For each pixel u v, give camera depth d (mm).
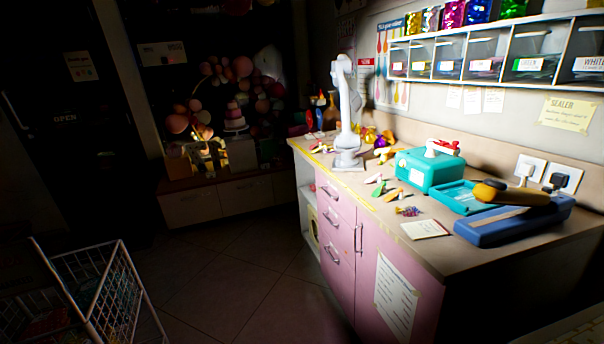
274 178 2552
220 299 1761
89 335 759
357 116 2036
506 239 717
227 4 2186
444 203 838
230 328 1559
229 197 2498
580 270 837
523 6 791
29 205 2507
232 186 2462
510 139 991
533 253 695
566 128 825
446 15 1003
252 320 1594
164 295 1838
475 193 679
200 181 2431
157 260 2189
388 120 1642
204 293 1821
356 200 992
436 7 1066
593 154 778
